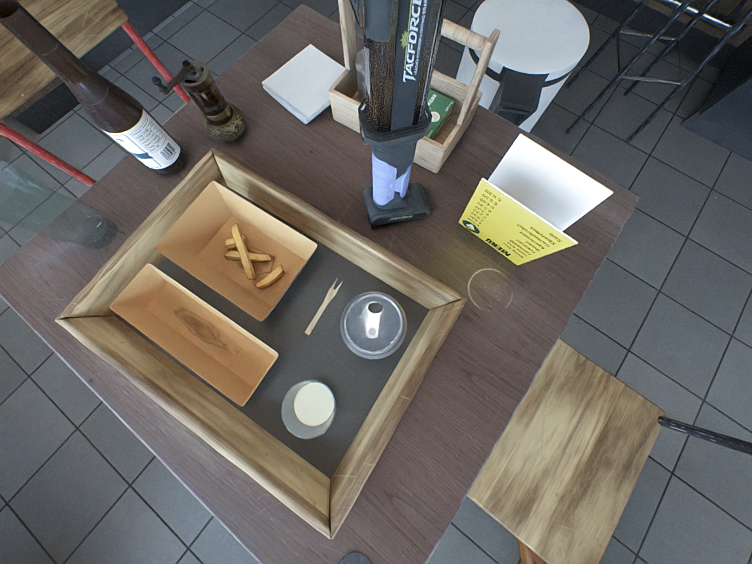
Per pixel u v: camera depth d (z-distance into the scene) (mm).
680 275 1168
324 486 316
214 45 1512
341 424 342
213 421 318
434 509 325
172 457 340
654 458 995
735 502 960
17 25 251
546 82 721
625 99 1403
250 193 411
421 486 331
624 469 578
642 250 1197
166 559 928
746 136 1207
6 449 1015
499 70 716
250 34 1531
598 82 1432
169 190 435
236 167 393
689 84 1425
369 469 297
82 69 300
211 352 364
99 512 963
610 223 417
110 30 627
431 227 417
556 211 313
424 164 435
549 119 1374
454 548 931
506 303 387
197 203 370
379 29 161
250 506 327
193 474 336
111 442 1019
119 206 429
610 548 929
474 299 388
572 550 543
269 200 399
